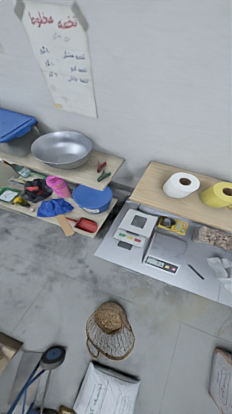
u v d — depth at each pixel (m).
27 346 1.200
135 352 1.213
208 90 0.264
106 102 0.357
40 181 1.038
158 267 0.778
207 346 1.253
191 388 1.127
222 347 1.255
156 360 1.195
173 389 1.120
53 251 1.581
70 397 1.075
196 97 0.281
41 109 0.458
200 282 0.777
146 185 0.451
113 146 0.510
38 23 0.255
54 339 1.229
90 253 1.589
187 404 1.085
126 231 0.773
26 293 1.380
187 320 1.337
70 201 1.028
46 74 0.340
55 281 1.441
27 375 1.116
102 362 1.174
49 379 1.051
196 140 0.372
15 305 1.331
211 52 0.218
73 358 1.178
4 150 0.512
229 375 1.051
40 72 0.341
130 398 1.011
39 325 1.269
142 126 0.388
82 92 0.352
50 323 1.280
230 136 0.331
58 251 1.584
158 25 0.211
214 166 0.437
